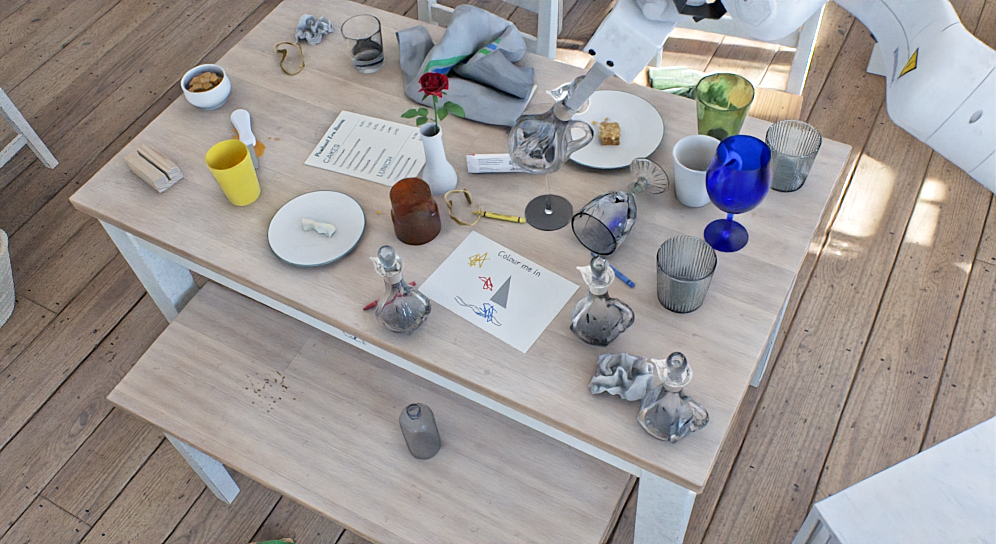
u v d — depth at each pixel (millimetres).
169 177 1555
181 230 1498
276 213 1481
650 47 820
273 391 1628
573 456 1498
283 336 1702
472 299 1357
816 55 2743
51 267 2467
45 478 2062
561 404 1233
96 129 2814
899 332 2111
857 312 2156
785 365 2083
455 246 1425
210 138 1635
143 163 1562
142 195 1557
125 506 2002
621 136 1537
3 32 3188
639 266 1369
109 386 2205
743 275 1342
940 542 1098
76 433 2130
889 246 2270
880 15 758
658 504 1299
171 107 1699
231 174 1448
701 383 1235
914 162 2438
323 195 1502
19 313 2375
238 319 1736
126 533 1961
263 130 1636
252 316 1738
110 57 3042
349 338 1449
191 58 3000
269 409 1605
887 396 2011
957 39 668
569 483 1469
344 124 1624
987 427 1186
